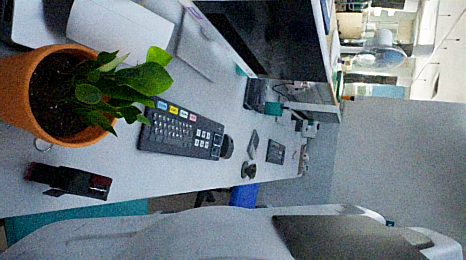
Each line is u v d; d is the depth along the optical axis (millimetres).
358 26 5003
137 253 67
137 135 726
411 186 2934
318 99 2184
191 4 682
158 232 79
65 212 811
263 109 1541
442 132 2900
